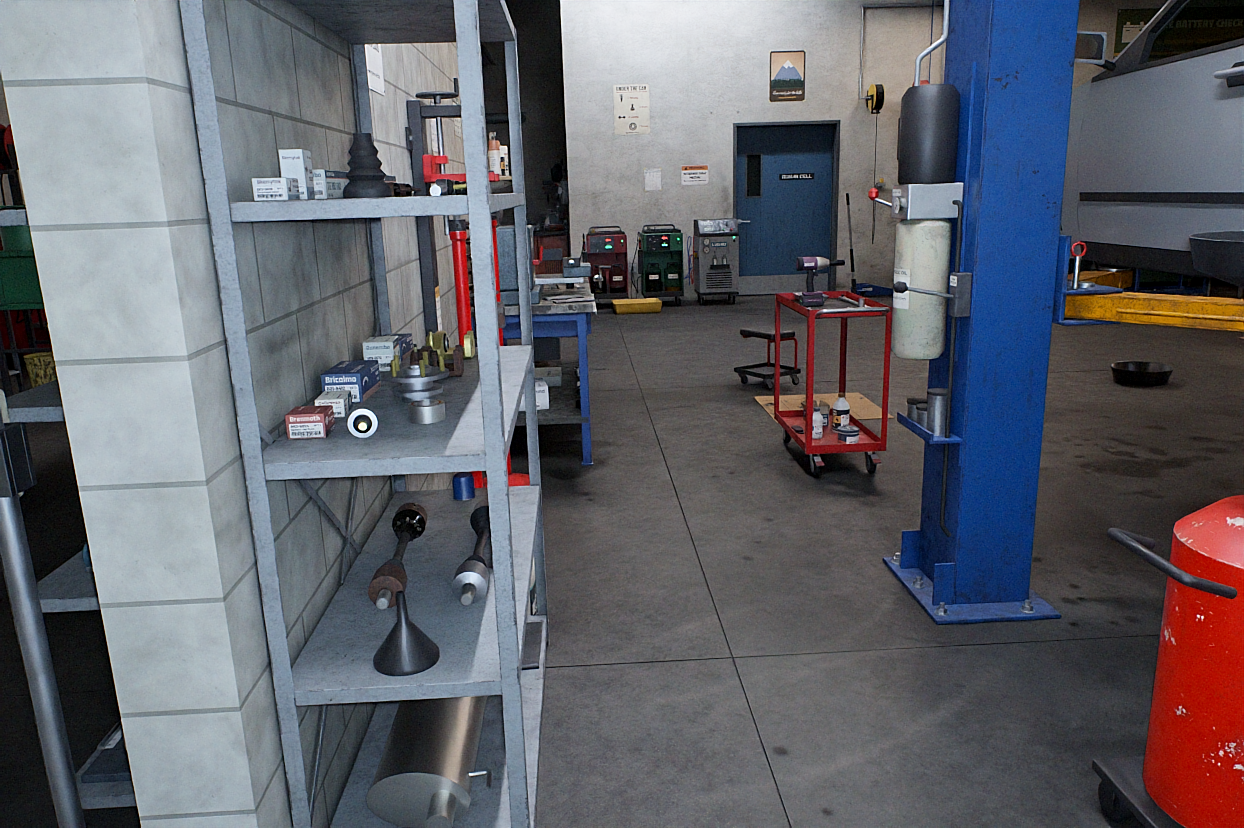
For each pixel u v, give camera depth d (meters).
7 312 7.090
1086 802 2.172
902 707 2.589
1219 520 1.777
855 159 11.916
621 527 4.041
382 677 1.762
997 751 2.376
